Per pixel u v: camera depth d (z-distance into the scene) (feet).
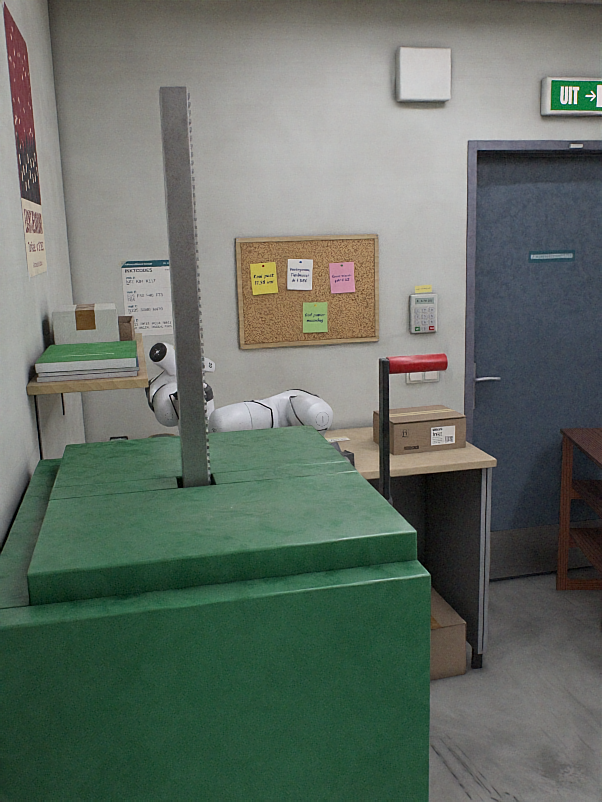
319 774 3.325
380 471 4.412
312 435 5.034
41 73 7.854
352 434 10.692
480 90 10.522
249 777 3.254
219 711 3.164
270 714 3.217
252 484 4.077
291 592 3.132
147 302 10.123
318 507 3.704
